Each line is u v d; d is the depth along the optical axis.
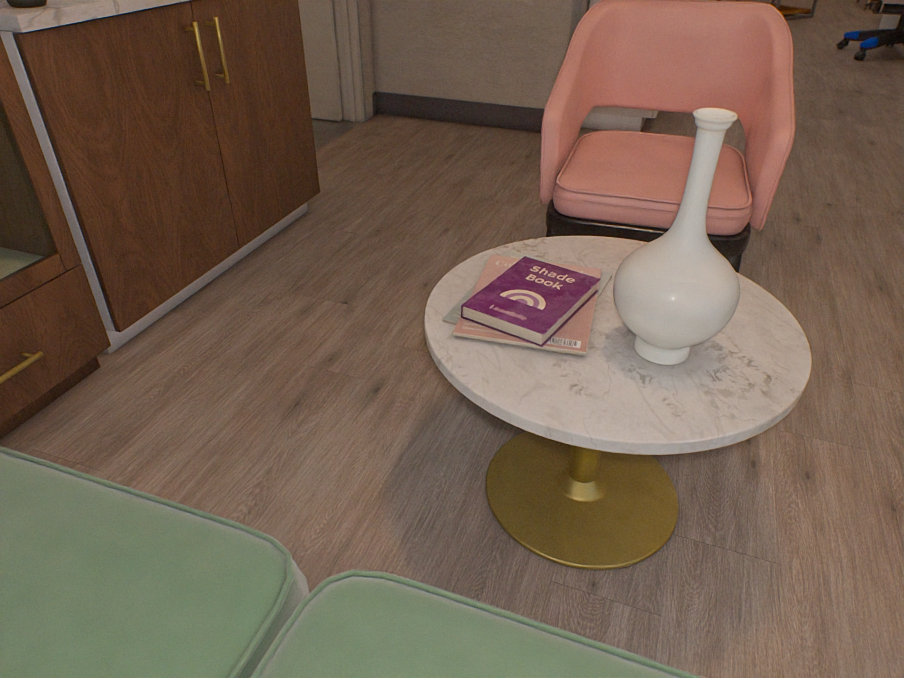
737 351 1.029
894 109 3.652
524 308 1.061
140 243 1.671
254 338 1.797
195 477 1.375
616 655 0.625
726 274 0.909
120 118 1.539
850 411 1.560
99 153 1.504
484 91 3.310
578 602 1.139
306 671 0.598
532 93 3.233
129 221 1.624
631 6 1.673
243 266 2.137
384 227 2.388
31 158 1.333
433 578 1.177
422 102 3.448
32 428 1.498
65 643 0.610
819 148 3.118
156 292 1.757
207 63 1.767
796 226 2.406
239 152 1.962
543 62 3.140
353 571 0.696
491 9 3.097
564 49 3.077
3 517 0.735
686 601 1.143
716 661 1.056
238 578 0.678
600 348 1.034
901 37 4.650
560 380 0.966
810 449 1.453
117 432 1.487
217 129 1.853
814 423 1.524
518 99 3.272
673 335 0.919
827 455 1.439
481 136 3.262
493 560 1.209
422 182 2.753
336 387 1.623
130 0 1.489
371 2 3.275
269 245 2.263
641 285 0.915
